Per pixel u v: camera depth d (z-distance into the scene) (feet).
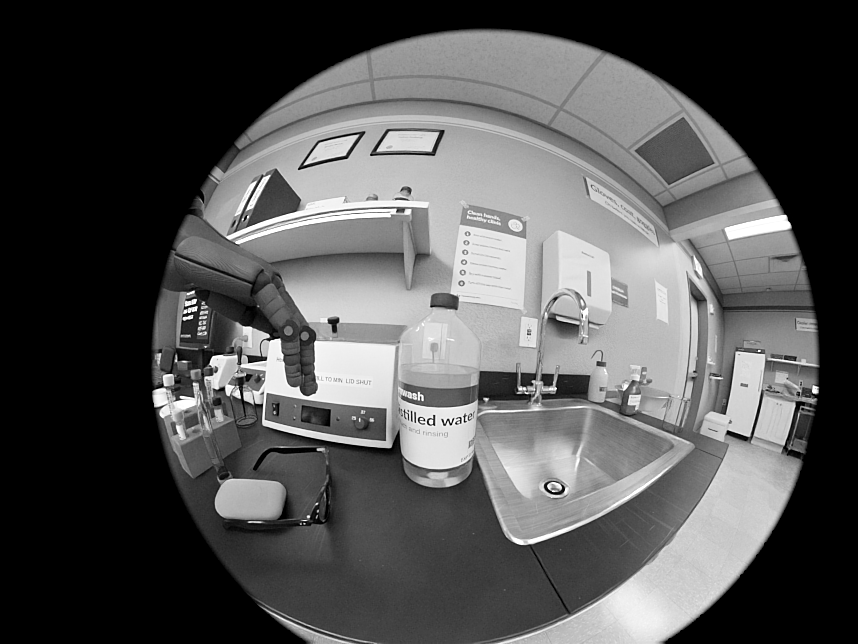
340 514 0.384
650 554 0.242
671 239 3.315
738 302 4.628
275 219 0.711
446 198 1.888
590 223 2.454
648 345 3.078
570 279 1.947
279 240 0.982
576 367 2.590
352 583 0.177
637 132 1.258
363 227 1.235
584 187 2.374
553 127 1.991
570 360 2.549
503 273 2.175
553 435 1.843
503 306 2.217
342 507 0.416
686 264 3.652
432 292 2.009
